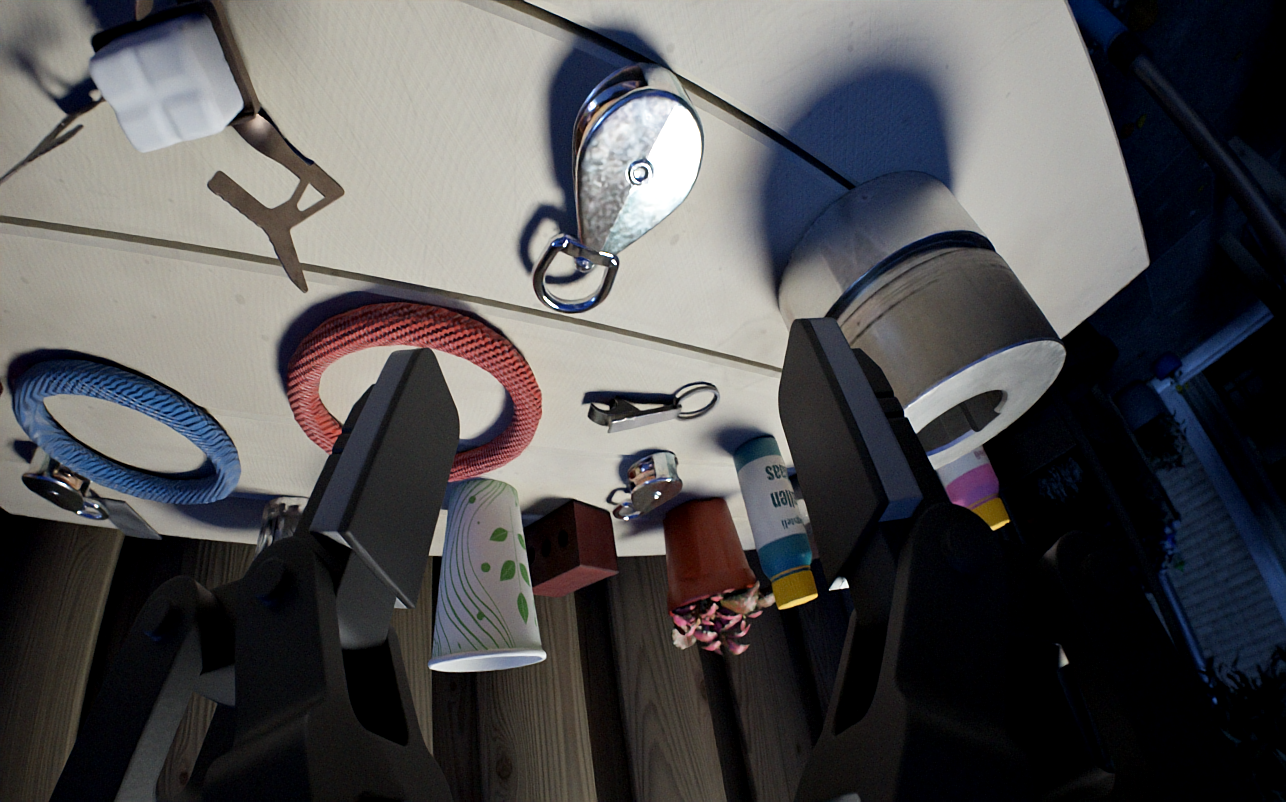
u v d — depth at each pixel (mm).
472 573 266
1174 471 1985
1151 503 1062
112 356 151
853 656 54
